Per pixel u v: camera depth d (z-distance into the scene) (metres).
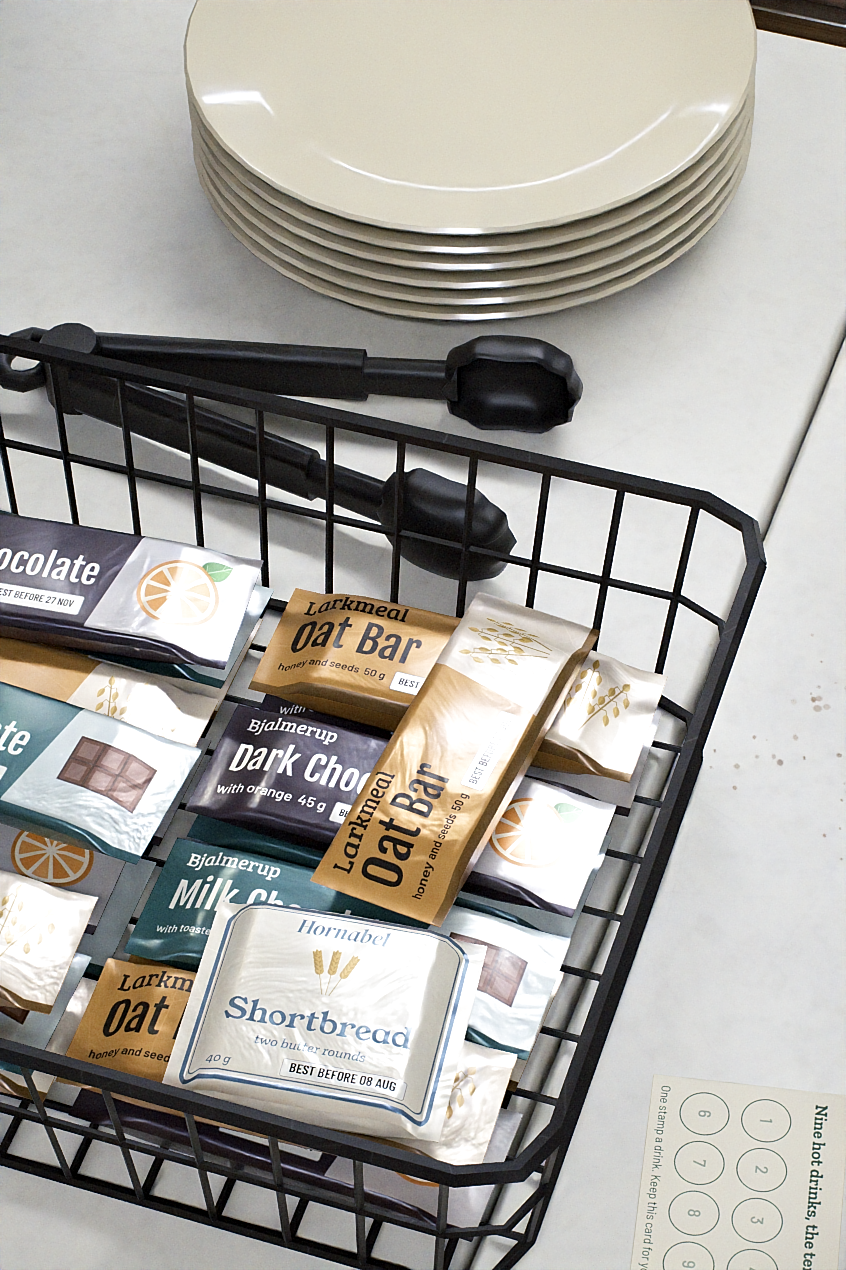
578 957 0.880
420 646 0.907
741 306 1.050
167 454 1.012
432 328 1.047
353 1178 0.816
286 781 0.882
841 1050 0.856
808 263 1.063
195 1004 0.817
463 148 1.038
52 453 0.954
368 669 0.902
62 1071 0.761
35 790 0.862
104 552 0.920
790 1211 0.823
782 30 1.208
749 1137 0.839
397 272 1.018
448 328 1.047
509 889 0.858
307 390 1.014
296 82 1.062
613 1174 0.833
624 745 0.891
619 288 1.033
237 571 0.921
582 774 0.903
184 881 0.867
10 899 0.833
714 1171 0.832
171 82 1.136
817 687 0.941
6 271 1.072
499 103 1.052
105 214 1.090
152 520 0.993
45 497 1.001
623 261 1.030
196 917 0.854
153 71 1.140
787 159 1.099
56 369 0.931
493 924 0.849
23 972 0.824
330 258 1.023
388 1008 0.804
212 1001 0.814
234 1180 0.832
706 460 1.004
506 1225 0.775
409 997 0.806
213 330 1.050
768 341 1.039
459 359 0.993
